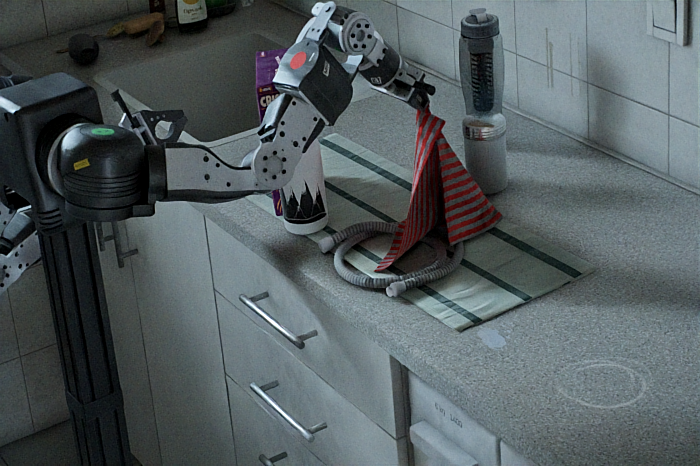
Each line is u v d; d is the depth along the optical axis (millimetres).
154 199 1941
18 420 3663
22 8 3363
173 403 3036
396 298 2168
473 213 2289
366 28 2045
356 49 2044
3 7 3340
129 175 1910
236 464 2814
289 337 2322
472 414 1933
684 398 1873
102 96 3032
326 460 2438
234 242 2526
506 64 2757
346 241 2307
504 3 2711
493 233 2311
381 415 2214
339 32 2033
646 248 2234
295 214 2357
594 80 2545
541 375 1949
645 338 2007
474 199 2294
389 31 3091
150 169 1925
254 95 3343
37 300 3595
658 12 2342
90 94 2013
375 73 2098
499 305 2115
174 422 3063
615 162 2516
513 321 2079
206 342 2775
